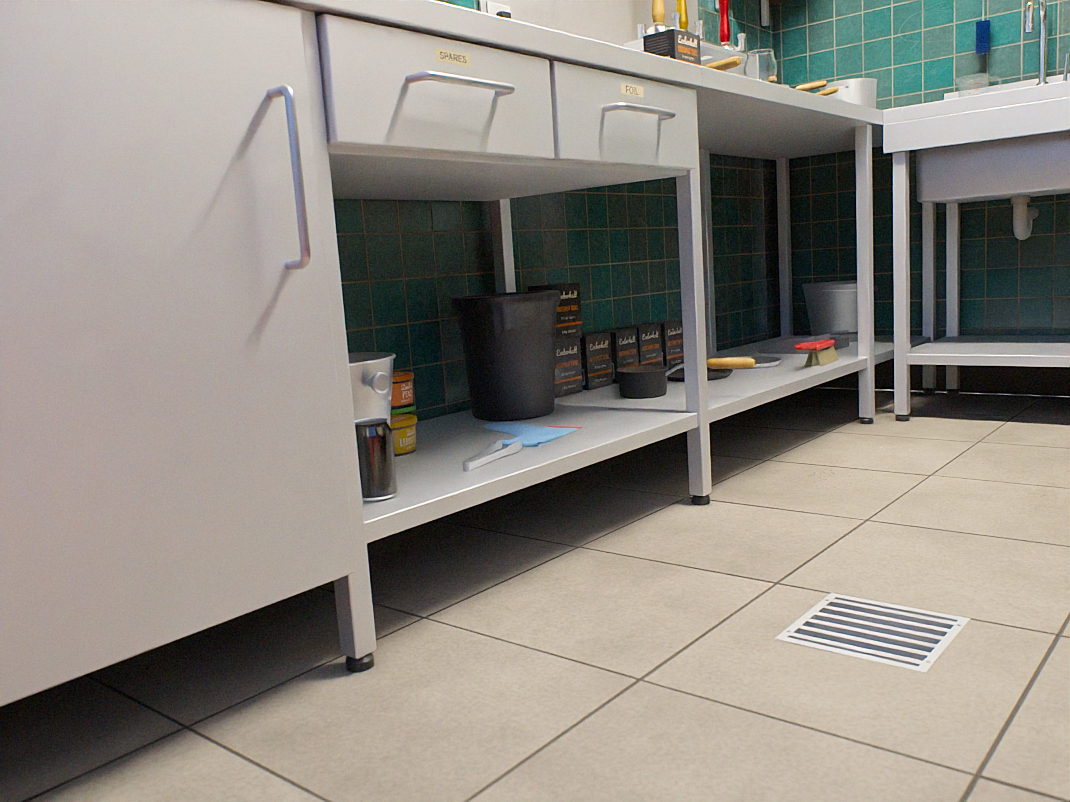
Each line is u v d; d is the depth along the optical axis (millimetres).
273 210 1080
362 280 1939
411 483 1448
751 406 2106
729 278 3186
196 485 1020
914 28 3050
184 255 997
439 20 1260
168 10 970
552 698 1126
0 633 870
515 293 2116
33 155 874
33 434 885
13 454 872
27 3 864
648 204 2772
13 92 858
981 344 2789
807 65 3298
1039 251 2917
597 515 1924
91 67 912
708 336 2986
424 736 1055
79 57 902
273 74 1072
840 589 1419
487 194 1991
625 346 2470
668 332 2643
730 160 3153
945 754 947
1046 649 1168
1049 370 2949
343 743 1052
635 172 1710
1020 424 2552
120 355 947
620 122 1617
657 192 2807
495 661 1242
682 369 2568
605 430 1789
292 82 1092
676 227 2902
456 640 1321
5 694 876
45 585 900
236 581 1064
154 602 988
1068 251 2866
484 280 2229
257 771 1003
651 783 930
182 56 985
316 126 1138
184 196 993
